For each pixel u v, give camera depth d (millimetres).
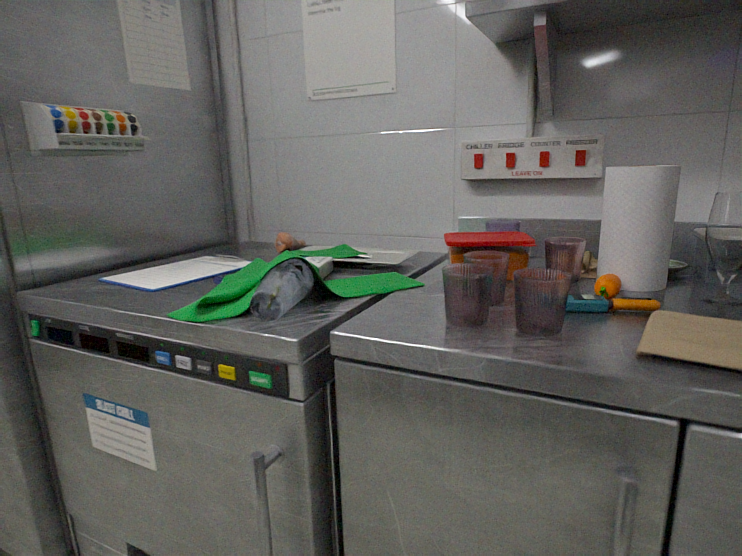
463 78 1229
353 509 795
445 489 703
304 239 1571
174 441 895
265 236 1641
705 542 556
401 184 1372
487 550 694
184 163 1452
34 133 1066
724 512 539
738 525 536
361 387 730
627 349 628
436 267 1144
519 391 623
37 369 1064
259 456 725
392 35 1282
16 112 1036
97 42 1182
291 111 1481
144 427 928
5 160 1025
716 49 989
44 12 1069
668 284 934
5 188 1029
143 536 1023
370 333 715
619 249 893
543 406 607
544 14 923
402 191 1376
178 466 908
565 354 618
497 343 661
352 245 1493
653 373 557
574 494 615
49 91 1092
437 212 1343
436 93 1269
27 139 1060
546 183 1197
